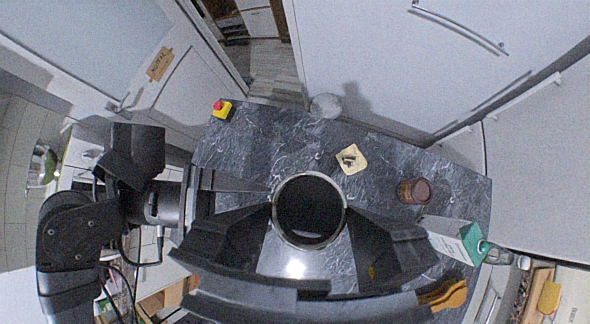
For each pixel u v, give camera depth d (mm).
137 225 112
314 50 679
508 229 233
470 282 258
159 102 626
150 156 112
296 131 477
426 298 266
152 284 469
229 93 1226
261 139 488
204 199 146
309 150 455
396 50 497
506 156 300
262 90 1520
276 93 1479
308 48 678
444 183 366
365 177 412
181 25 548
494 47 211
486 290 249
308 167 443
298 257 381
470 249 162
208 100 1014
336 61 705
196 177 129
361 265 87
